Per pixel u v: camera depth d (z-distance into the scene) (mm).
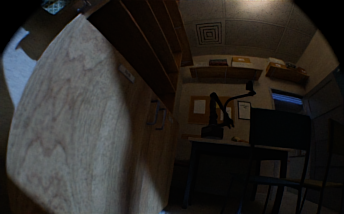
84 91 181
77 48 130
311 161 875
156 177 588
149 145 485
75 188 181
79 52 138
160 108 530
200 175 1636
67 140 164
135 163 398
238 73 1485
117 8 225
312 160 855
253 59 1509
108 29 334
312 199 675
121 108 300
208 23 1148
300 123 293
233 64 1412
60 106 140
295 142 313
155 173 571
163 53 776
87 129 207
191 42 1666
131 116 349
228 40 1379
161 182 665
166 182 754
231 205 1065
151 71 702
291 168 1483
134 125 371
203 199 1257
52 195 128
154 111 496
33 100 88
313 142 860
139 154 418
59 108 139
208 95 1775
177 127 864
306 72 823
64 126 155
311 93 793
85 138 205
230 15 864
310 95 827
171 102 965
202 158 1669
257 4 469
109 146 276
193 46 1761
